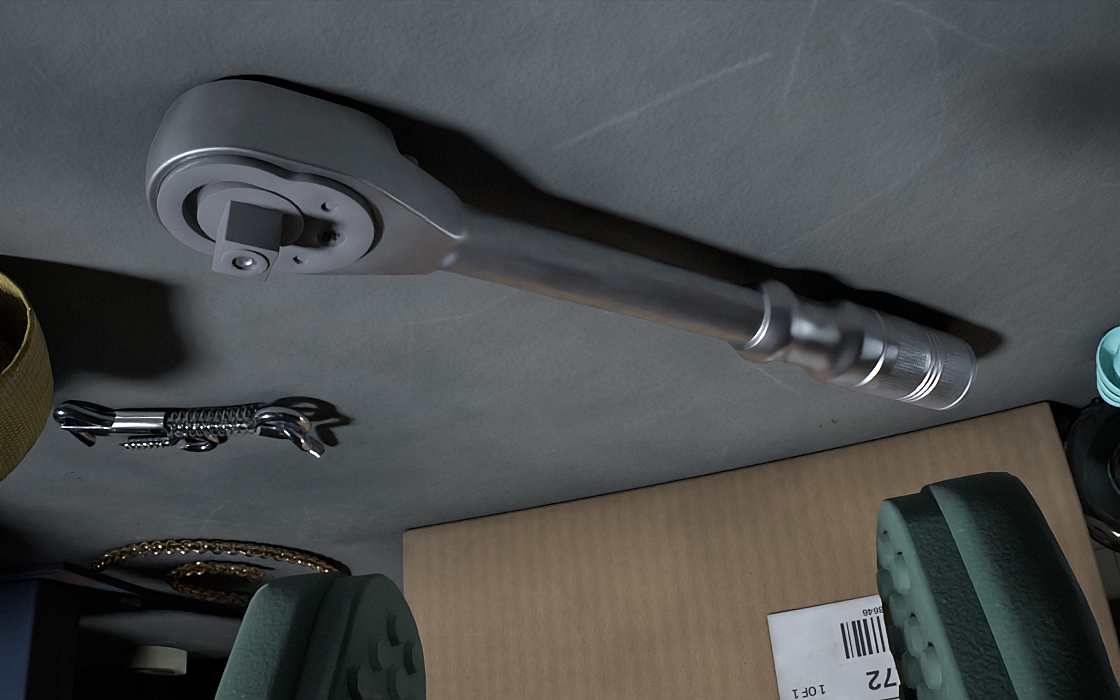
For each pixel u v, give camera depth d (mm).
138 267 220
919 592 55
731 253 237
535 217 216
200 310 241
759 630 355
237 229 162
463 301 248
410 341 266
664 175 205
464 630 399
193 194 166
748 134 194
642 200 213
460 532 422
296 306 244
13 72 156
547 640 384
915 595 56
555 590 394
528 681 379
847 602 347
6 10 143
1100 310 285
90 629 636
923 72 178
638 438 350
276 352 266
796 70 177
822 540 363
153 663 694
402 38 162
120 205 197
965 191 218
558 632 384
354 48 163
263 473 355
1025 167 210
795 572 361
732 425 347
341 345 265
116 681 3135
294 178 163
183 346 258
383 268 194
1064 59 175
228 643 698
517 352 278
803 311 238
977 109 189
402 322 256
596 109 184
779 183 211
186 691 5793
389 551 470
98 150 179
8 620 464
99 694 2883
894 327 256
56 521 397
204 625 628
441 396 302
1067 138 199
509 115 184
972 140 199
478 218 193
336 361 274
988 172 211
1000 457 351
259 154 158
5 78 157
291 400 296
